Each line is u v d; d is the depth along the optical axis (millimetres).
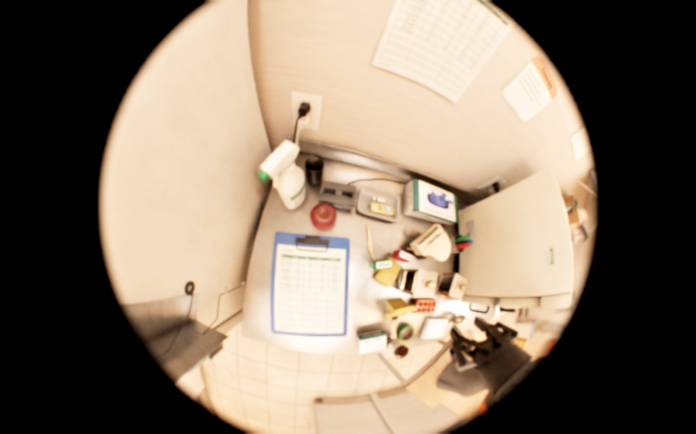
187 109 110
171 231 131
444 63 182
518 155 305
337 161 550
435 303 414
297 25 148
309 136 468
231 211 319
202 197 203
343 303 389
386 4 100
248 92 236
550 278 130
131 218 55
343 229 470
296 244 414
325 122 407
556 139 152
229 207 307
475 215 483
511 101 176
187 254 168
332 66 244
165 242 117
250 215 438
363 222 492
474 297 391
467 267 458
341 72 257
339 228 468
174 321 97
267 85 286
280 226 428
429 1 70
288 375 769
